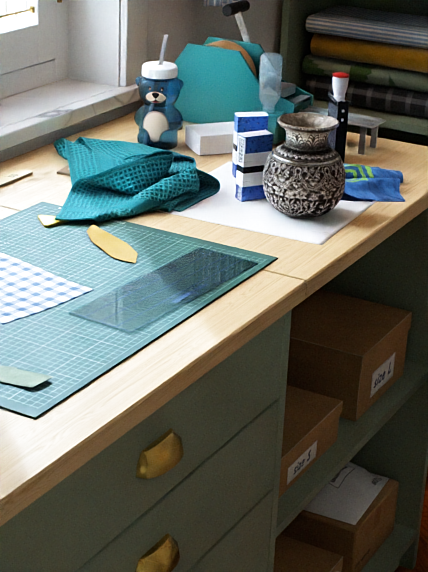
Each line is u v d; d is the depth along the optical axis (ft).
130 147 7.443
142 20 8.279
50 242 6.097
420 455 8.525
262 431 5.928
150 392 4.744
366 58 9.914
